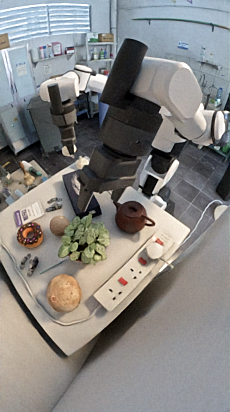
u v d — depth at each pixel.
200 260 0.344
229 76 1.659
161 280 0.724
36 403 0.098
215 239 0.349
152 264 0.437
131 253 0.490
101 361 0.261
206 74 1.899
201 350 0.084
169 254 0.487
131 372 0.129
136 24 1.894
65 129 0.508
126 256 0.484
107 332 0.689
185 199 1.869
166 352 0.124
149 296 0.629
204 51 1.532
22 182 0.927
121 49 0.141
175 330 0.159
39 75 2.079
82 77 0.556
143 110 0.192
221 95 1.971
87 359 0.381
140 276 0.416
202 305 0.157
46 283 0.420
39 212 0.567
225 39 1.262
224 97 1.961
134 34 2.096
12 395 0.085
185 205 1.814
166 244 0.474
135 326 0.354
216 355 0.066
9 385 0.102
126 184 0.305
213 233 0.421
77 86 0.424
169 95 0.167
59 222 0.474
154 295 0.540
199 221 1.683
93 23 1.882
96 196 0.625
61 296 0.328
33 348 0.257
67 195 0.626
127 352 0.212
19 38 1.374
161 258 0.429
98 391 0.120
